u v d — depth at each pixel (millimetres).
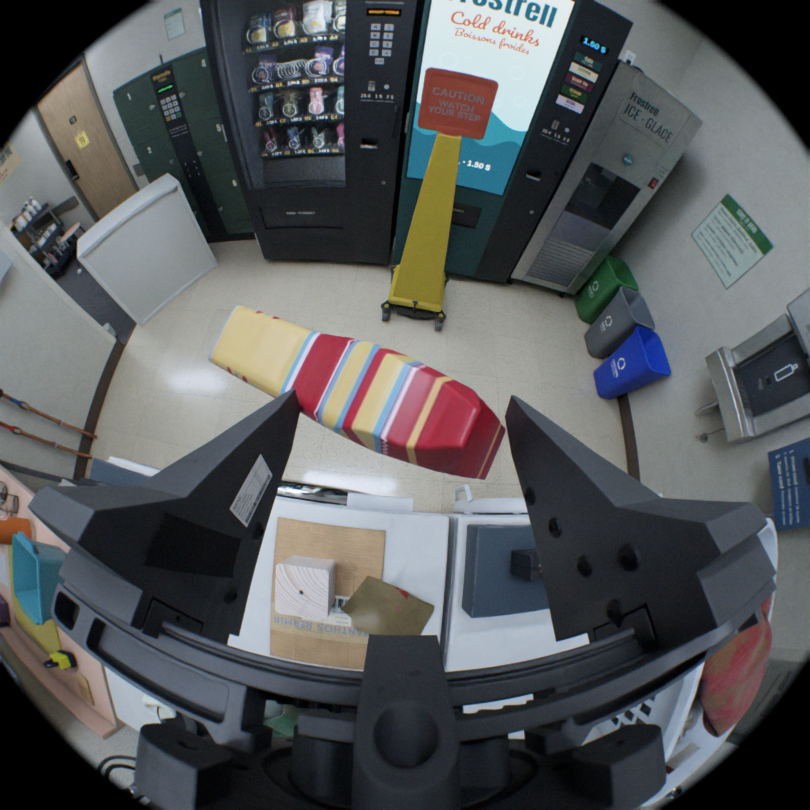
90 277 1603
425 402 79
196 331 1491
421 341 1607
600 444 1500
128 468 359
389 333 1604
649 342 1313
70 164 766
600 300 1589
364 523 400
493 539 362
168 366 1388
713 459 841
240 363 112
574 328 1806
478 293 1798
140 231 1028
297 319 1581
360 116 822
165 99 591
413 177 1124
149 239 1118
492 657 334
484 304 1767
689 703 100
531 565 298
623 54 458
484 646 341
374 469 1328
